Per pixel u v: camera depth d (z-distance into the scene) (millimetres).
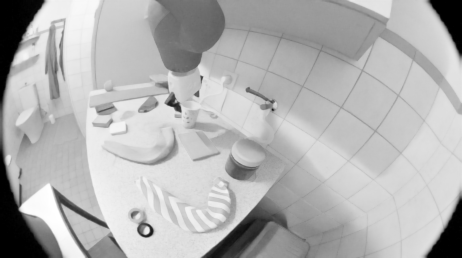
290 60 410
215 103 704
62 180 496
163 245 173
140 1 392
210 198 289
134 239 155
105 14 298
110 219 162
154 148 364
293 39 373
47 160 460
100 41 392
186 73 312
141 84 778
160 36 175
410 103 183
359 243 225
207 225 233
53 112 801
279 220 668
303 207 540
